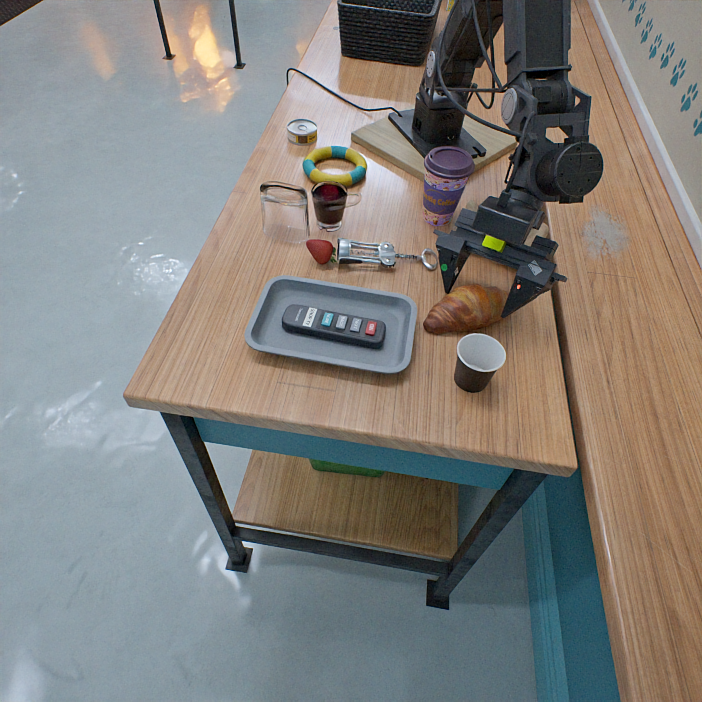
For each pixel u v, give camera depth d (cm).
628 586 51.9
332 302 74.9
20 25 329.3
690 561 53.8
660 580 52.4
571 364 70.7
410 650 114.7
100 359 163.1
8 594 119.0
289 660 112.5
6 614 116.4
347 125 110.3
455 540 107.4
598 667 91.0
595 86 128.3
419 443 61.1
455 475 73.8
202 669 110.9
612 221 92.0
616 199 96.7
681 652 48.5
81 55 307.0
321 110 114.1
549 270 65.2
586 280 81.6
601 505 57.3
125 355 164.6
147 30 336.5
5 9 343.5
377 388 65.7
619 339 73.6
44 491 134.7
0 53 302.1
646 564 53.4
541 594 116.3
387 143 102.6
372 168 99.7
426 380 66.9
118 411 151.0
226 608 118.5
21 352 163.6
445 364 68.8
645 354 72.0
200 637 114.6
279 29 349.4
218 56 316.8
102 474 138.2
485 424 62.9
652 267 84.3
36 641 113.3
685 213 91.1
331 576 123.8
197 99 279.8
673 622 50.0
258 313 70.1
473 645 115.9
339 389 65.3
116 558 124.6
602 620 91.6
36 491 134.6
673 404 66.6
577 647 99.7
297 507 110.4
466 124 109.0
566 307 77.4
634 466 60.6
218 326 71.4
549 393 66.4
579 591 101.8
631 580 52.3
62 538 127.2
